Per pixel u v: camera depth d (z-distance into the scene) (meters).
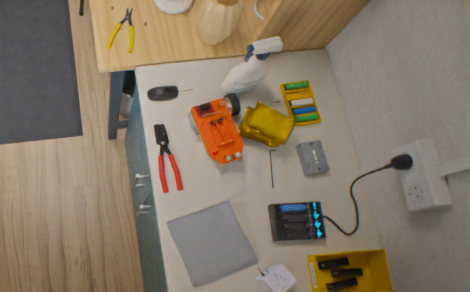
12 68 2.039
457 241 0.797
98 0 1.229
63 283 1.784
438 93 0.806
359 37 1.026
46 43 2.069
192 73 1.162
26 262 1.810
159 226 1.060
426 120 0.845
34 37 2.079
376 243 1.033
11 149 1.941
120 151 1.924
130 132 1.566
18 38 2.080
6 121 1.971
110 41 1.183
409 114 0.891
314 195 1.068
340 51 1.111
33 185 1.895
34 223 1.852
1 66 2.043
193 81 1.156
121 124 1.777
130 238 1.824
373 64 0.988
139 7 1.220
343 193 1.067
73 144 1.939
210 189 1.079
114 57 1.181
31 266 1.805
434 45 0.801
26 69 2.036
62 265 1.803
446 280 0.832
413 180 0.849
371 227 1.043
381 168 0.906
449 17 0.757
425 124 0.849
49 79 2.019
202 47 1.182
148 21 1.207
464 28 0.728
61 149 1.934
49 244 1.827
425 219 0.876
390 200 0.982
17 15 2.114
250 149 1.103
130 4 1.223
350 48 1.067
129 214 1.851
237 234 1.034
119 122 1.779
